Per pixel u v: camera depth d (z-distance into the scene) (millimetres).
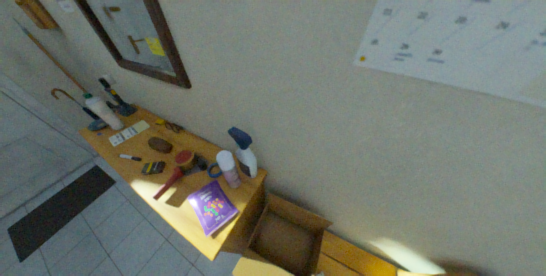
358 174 385
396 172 319
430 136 235
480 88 167
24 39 942
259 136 501
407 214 391
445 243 390
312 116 336
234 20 273
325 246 697
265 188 829
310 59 254
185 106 636
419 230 411
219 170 628
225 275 920
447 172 258
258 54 298
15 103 1002
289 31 240
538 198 203
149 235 1073
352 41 207
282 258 662
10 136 1025
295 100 330
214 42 330
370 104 253
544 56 125
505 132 179
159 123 833
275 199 636
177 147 720
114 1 393
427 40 166
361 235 631
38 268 882
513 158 191
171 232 1094
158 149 674
